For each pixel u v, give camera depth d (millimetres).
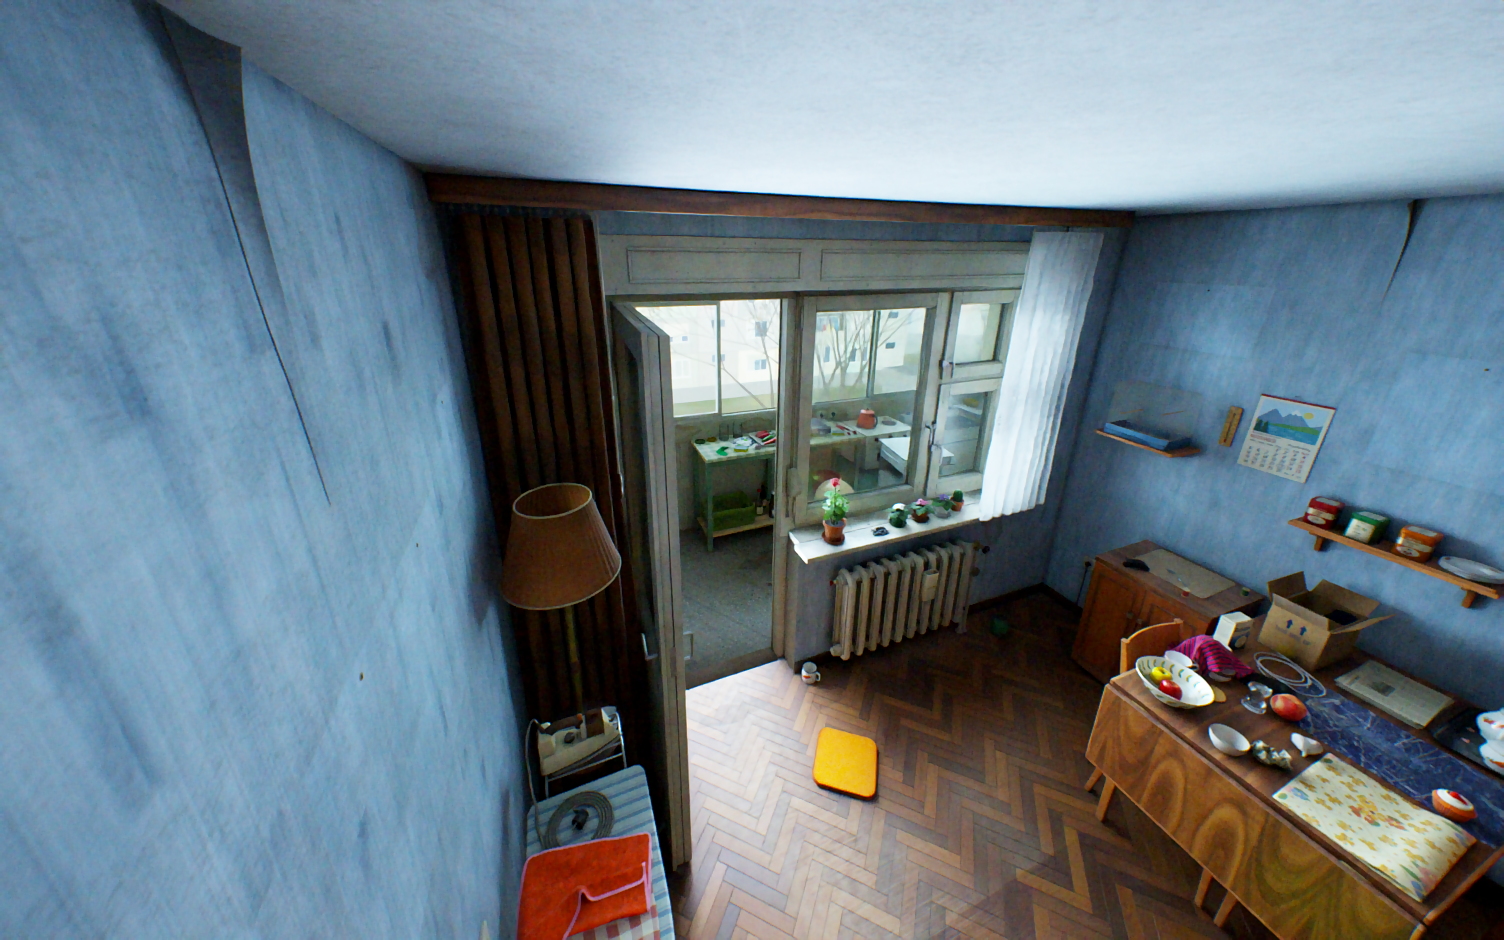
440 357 1300
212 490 414
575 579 1566
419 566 916
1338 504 2267
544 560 1533
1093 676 3043
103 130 360
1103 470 3254
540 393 1746
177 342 397
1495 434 1943
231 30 486
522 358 1779
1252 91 626
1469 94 663
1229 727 1845
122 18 395
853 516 3013
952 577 3073
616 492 2065
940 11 410
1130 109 696
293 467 536
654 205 1662
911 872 2086
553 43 484
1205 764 1795
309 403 582
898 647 3223
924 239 2451
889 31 446
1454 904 1673
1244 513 2626
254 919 413
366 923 591
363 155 905
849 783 2392
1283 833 1627
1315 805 1650
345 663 599
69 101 338
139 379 358
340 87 648
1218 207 2341
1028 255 2729
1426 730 1926
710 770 2461
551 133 873
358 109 753
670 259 2008
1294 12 422
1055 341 2658
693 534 4442
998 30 445
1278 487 2495
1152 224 2852
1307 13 425
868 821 2260
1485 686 2039
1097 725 2146
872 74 554
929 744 2606
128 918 311
